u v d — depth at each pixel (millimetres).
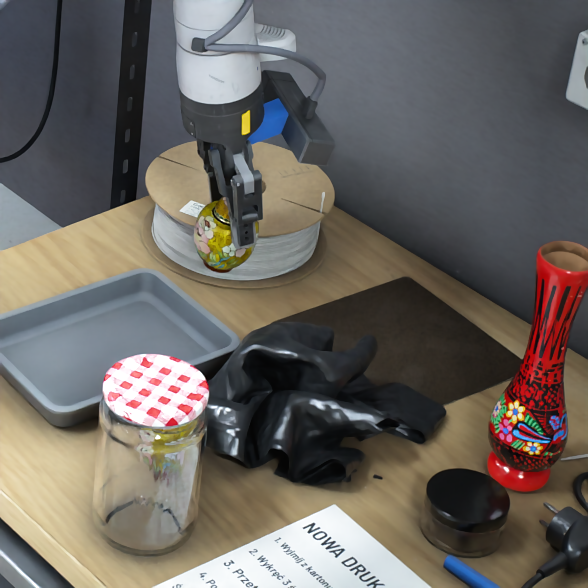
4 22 2402
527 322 1788
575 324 1737
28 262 1830
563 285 1440
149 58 2166
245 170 1586
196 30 1524
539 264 1449
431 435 1611
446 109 1794
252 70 1557
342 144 1933
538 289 1462
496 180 1767
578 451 1600
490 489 1488
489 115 1750
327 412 1540
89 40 2256
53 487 1527
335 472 1544
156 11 2129
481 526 1454
